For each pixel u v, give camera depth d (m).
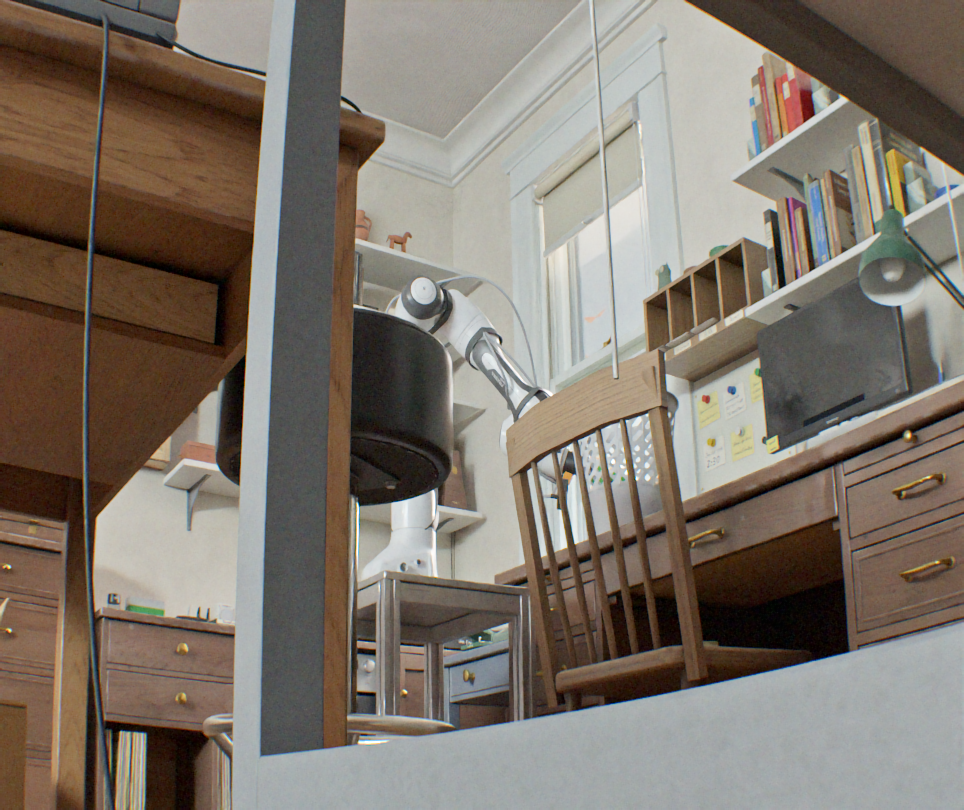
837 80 1.043
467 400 4.463
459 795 0.356
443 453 1.576
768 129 2.833
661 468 1.918
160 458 3.662
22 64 0.940
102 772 2.937
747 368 3.088
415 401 1.529
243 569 0.564
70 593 1.962
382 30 4.066
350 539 1.575
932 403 1.674
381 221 4.588
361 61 4.233
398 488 1.701
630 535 2.306
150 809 3.370
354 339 1.503
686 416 3.269
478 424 4.359
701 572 2.252
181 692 3.145
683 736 0.271
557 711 2.479
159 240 1.284
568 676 2.092
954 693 0.203
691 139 3.465
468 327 2.827
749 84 3.252
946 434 1.678
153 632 3.147
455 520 4.183
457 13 3.989
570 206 4.041
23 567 2.937
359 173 4.589
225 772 3.171
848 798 0.222
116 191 0.978
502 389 2.755
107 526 3.591
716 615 2.584
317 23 0.654
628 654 2.407
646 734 0.283
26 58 0.944
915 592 1.677
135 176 0.981
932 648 0.210
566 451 2.808
